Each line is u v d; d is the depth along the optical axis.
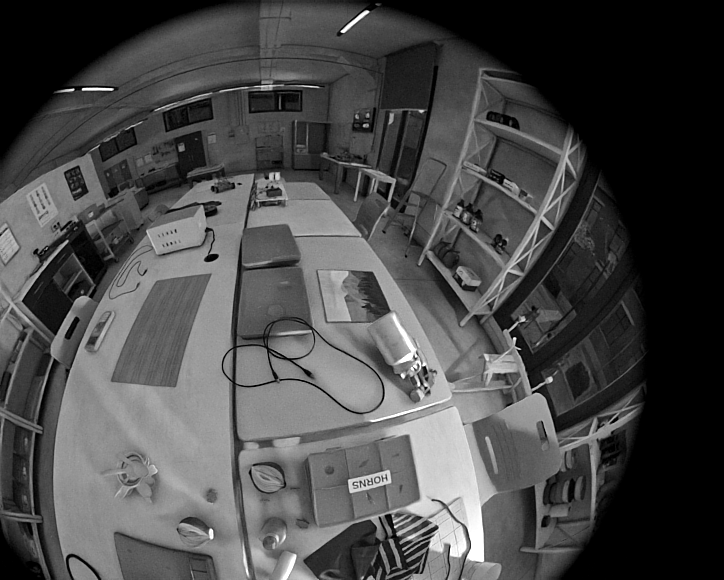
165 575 0.190
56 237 1.062
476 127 0.684
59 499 0.210
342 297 0.686
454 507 0.315
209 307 0.631
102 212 1.723
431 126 1.223
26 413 0.719
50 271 0.997
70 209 1.253
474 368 1.358
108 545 0.197
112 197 3.243
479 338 1.540
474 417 1.128
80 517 0.212
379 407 0.482
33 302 0.813
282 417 0.468
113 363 0.504
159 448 0.386
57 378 1.164
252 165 5.360
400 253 2.239
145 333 0.566
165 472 0.357
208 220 1.046
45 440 0.790
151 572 0.184
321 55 0.976
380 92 1.506
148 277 0.741
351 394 0.502
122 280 0.747
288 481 0.387
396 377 0.528
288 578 0.251
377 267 0.805
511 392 1.115
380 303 0.678
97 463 0.328
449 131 1.040
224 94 2.755
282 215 1.089
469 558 0.208
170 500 0.321
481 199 1.182
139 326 0.583
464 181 1.281
